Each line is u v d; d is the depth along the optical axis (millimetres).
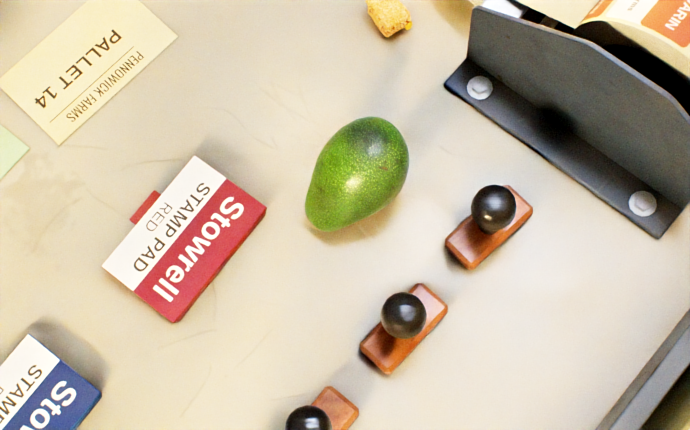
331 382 697
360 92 762
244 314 716
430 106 754
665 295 696
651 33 600
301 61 774
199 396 701
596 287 702
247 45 782
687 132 614
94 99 777
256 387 700
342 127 687
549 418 677
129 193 752
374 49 772
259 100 767
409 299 637
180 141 762
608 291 700
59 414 690
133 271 718
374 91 762
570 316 697
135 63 784
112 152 764
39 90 783
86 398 692
